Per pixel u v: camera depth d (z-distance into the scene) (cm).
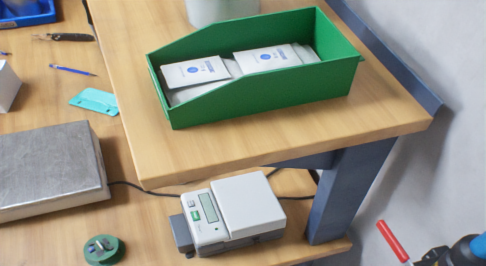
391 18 54.5
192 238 83.2
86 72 123.0
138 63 55.6
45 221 93.2
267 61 51.3
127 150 105.5
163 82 51.4
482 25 41.5
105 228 91.8
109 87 120.3
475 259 43.8
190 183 98.9
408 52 53.4
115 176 100.5
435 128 53.3
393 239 54.7
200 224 81.7
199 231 80.8
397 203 69.3
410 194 64.4
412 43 52.1
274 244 88.9
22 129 110.4
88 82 121.7
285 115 49.3
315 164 59.2
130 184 96.6
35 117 113.1
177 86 49.1
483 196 49.4
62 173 91.6
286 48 53.1
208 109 46.4
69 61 127.7
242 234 81.0
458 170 51.9
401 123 48.3
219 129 48.0
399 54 55.3
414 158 60.0
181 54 52.1
